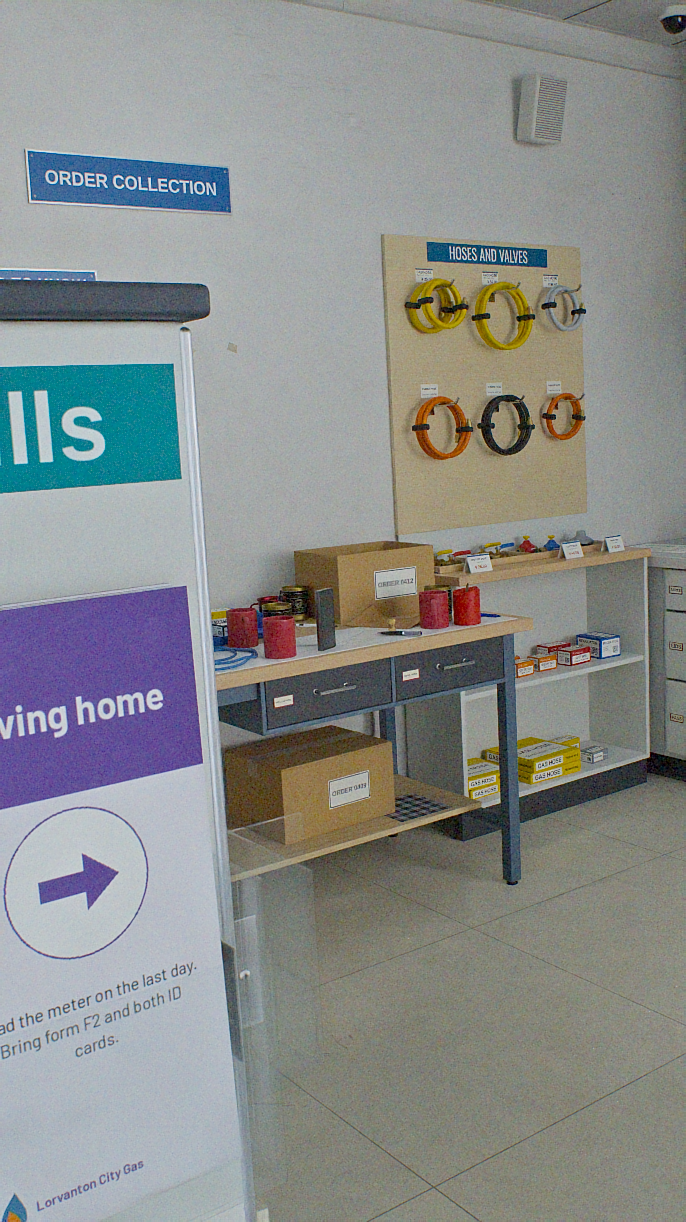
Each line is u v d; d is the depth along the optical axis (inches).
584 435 174.32
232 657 117.84
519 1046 101.82
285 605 126.85
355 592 135.86
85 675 15.03
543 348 167.92
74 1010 15.16
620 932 123.39
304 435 146.76
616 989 111.04
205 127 134.97
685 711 167.82
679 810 160.36
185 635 15.83
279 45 139.54
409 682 125.01
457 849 150.48
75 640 14.92
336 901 135.89
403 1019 107.72
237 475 141.75
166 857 15.83
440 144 154.90
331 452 149.34
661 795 167.13
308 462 147.47
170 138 132.58
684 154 182.21
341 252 147.43
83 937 15.19
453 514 160.97
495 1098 94.04
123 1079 15.62
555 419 170.56
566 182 168.73
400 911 132.09
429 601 128.09
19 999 14.72
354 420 150.95
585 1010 107.41
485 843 152.07
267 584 145.63
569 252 169.21
